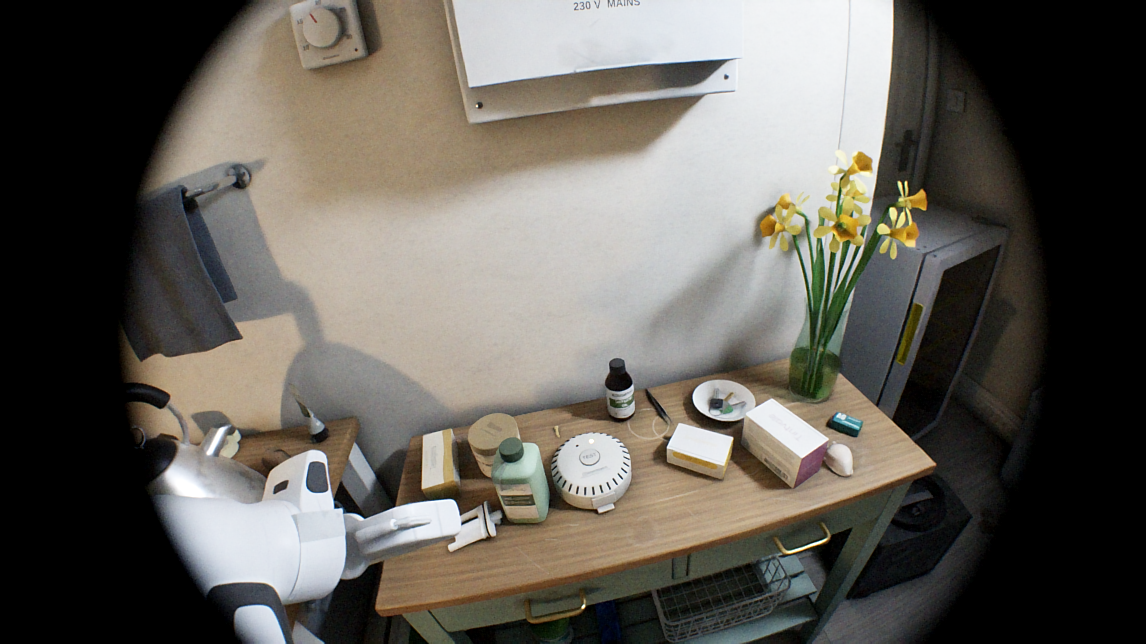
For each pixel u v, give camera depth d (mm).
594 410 773
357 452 748
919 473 567
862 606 1017
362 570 359
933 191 1565
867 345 1226
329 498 346
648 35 431
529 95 471
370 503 778
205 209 524
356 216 576
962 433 1455
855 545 715
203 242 501
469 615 551
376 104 511
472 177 581
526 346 738
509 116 479
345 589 713
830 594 814
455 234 617
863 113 630
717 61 485
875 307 1163
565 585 548
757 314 797
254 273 584
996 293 1361
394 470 831
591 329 745
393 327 673
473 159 569
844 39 565
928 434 1487
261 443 697
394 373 717
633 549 532
